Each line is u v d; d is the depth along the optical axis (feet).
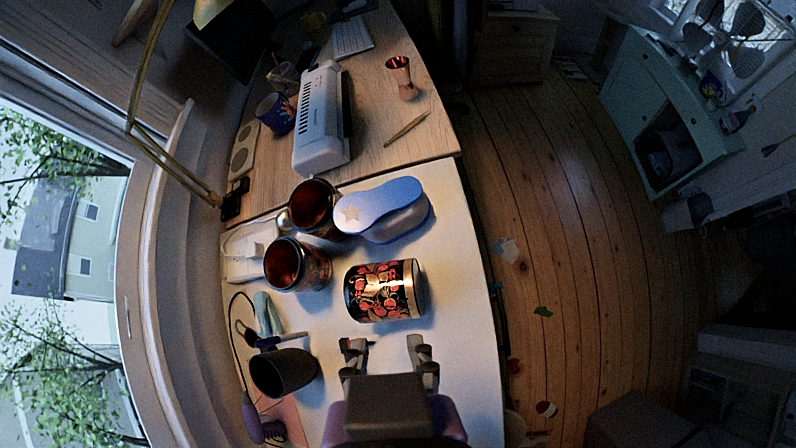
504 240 3.529
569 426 2.360
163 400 0.624
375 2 2.186
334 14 2.332
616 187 3.141
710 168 1.264
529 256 3.386
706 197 1.518
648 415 1.166
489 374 1.039
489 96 4.131
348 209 1.104
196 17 0.377
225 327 1.554
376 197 1.116
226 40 1.140
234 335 1.454
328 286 1.348
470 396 1.029
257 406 1.279
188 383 0.883
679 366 1.662
